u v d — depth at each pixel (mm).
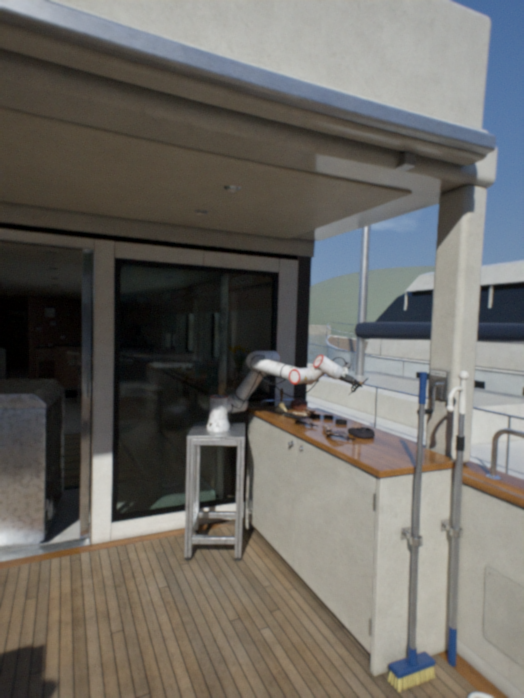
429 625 1966
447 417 2082
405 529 1872
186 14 1462
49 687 1766
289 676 1837
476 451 4892
